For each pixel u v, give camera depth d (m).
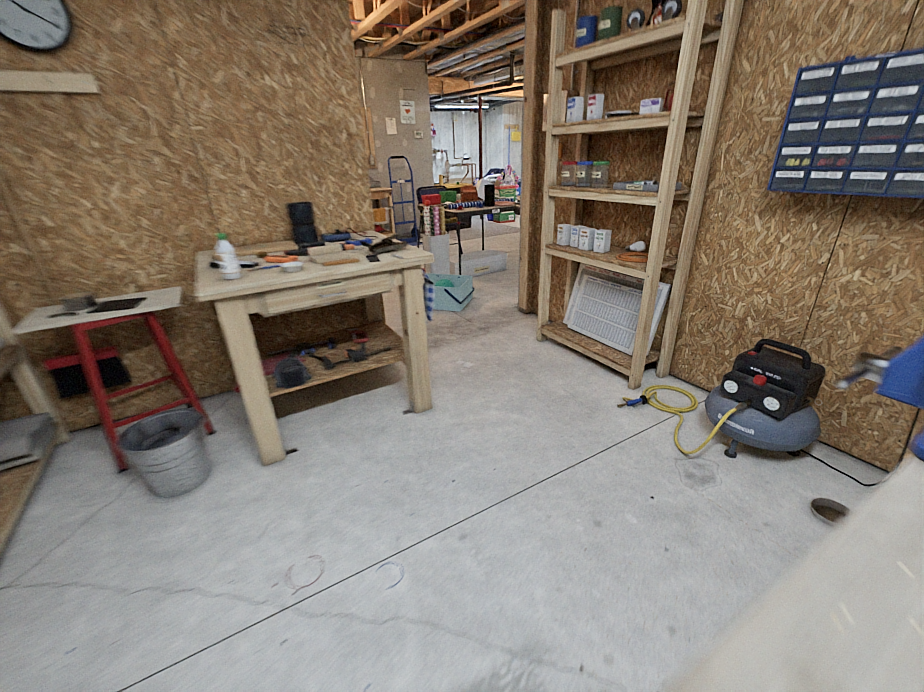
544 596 1.214
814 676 0.249
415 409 2.087
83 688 1.042
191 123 1.864
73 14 1.579
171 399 2.215
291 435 1.966
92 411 2.054
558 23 2.092
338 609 1.201
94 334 1.952
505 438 1.888
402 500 1.571
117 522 1.523
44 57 1.580
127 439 1.603
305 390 2.343
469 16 4.094
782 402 1.531
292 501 1.586
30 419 1.779
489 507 1.528
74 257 1.822
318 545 1.402
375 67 5.332
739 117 1.753
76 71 1.634
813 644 0.265
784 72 1.589
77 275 1.848
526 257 3.131
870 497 0.371
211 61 1.825
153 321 1.747
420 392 2.053
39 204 1.710
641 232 2.288
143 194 1.865
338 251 1.814
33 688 1.046
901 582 0.299
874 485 1.555
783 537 1.366
